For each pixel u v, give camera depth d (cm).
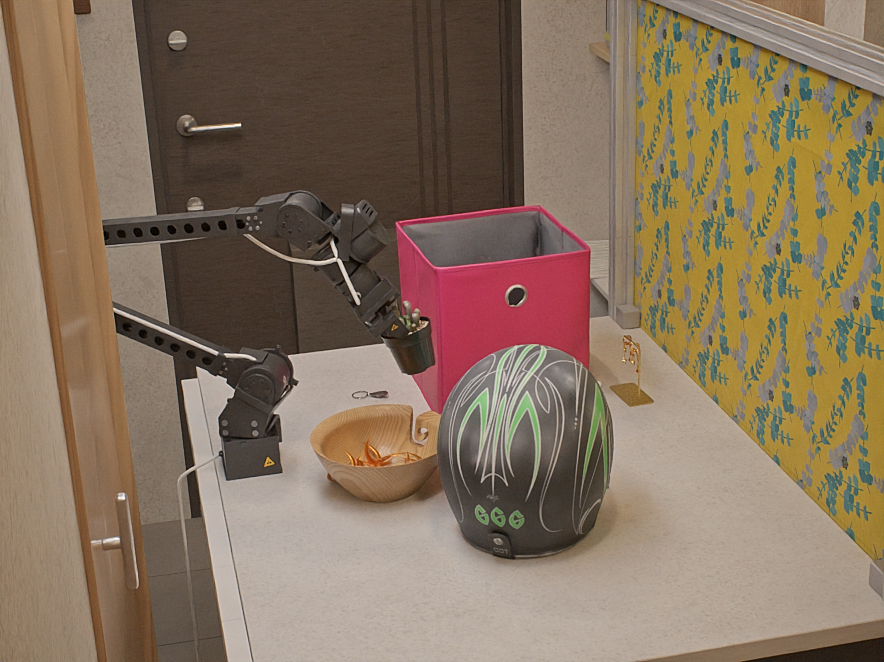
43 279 114.9
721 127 234.1
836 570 198.8
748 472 226.1
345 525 215.2
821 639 186.5
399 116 356.1
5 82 103.9
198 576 347.5
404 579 200.6
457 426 200.3
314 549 209.0
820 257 205.6
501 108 359.8
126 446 216.9
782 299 219.4
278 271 363.8
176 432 364.9
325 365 271.7
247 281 363.1
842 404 204.4
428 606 194.0
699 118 242.5
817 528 209.4
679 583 197.1
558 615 190.9
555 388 199.3
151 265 348.3
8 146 101.1
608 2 337.0
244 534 213.8
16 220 100.8
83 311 176.4
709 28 234.2
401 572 202.3
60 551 105.8
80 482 121.7
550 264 240.1
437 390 244.5
